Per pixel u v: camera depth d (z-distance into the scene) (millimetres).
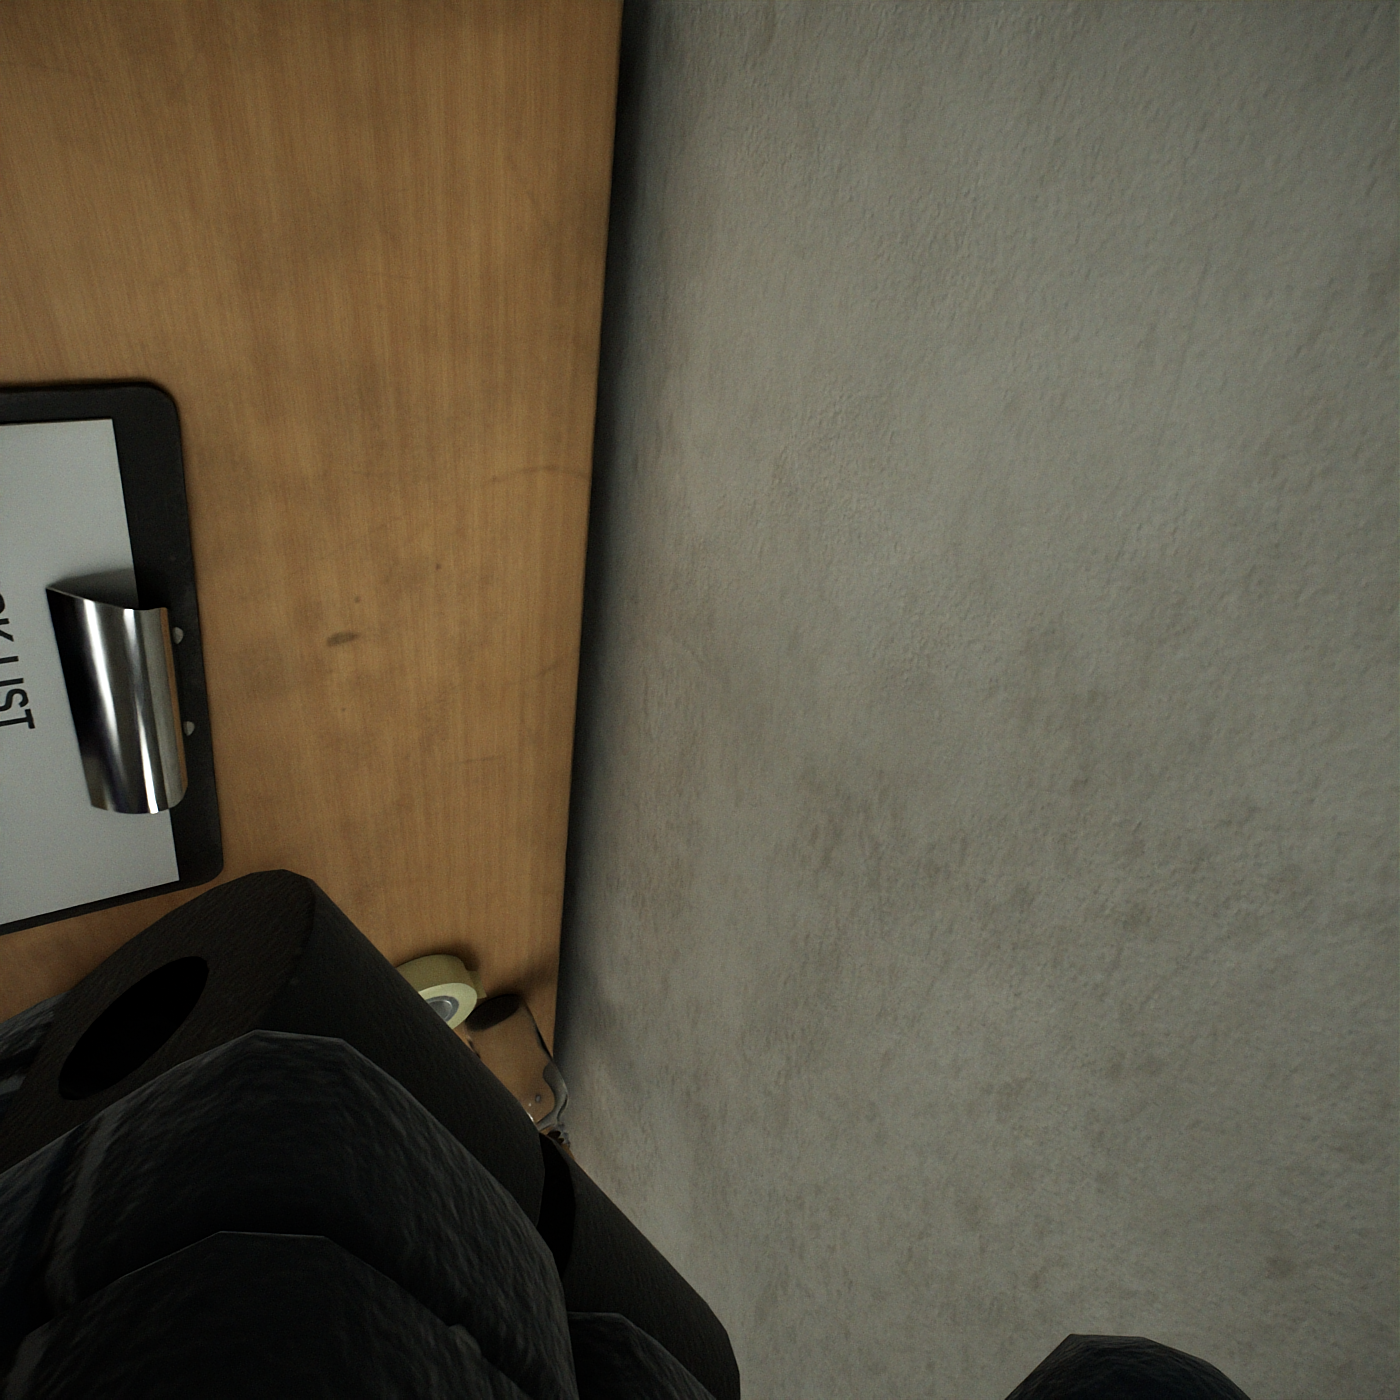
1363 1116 210
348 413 354
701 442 366
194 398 326
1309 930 209
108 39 260
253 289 314
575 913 650
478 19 295
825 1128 424
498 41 301
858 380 285
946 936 317
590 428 405
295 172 298
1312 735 198
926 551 279
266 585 382
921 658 292
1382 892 194
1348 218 169
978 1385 371
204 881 461
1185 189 191
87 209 281
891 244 260
